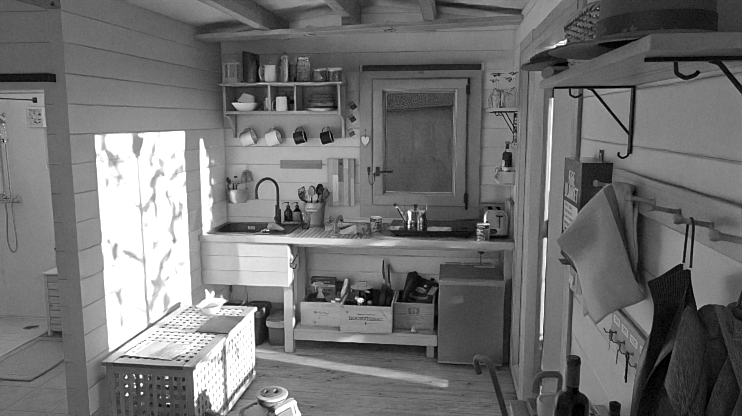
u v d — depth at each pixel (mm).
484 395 3776
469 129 4500
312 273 4848
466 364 4255
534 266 3375
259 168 4783
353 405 3648
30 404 3669
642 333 1410
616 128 1672
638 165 1472
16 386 3917
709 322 789
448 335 4170
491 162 4531
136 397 3084
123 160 3316
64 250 2935
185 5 3598
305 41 4592
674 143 1237
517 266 3967
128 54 3353
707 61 805
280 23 4355
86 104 2976
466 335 4150
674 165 1236
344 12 3904
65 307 2983
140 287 3525
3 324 5097
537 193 3316
